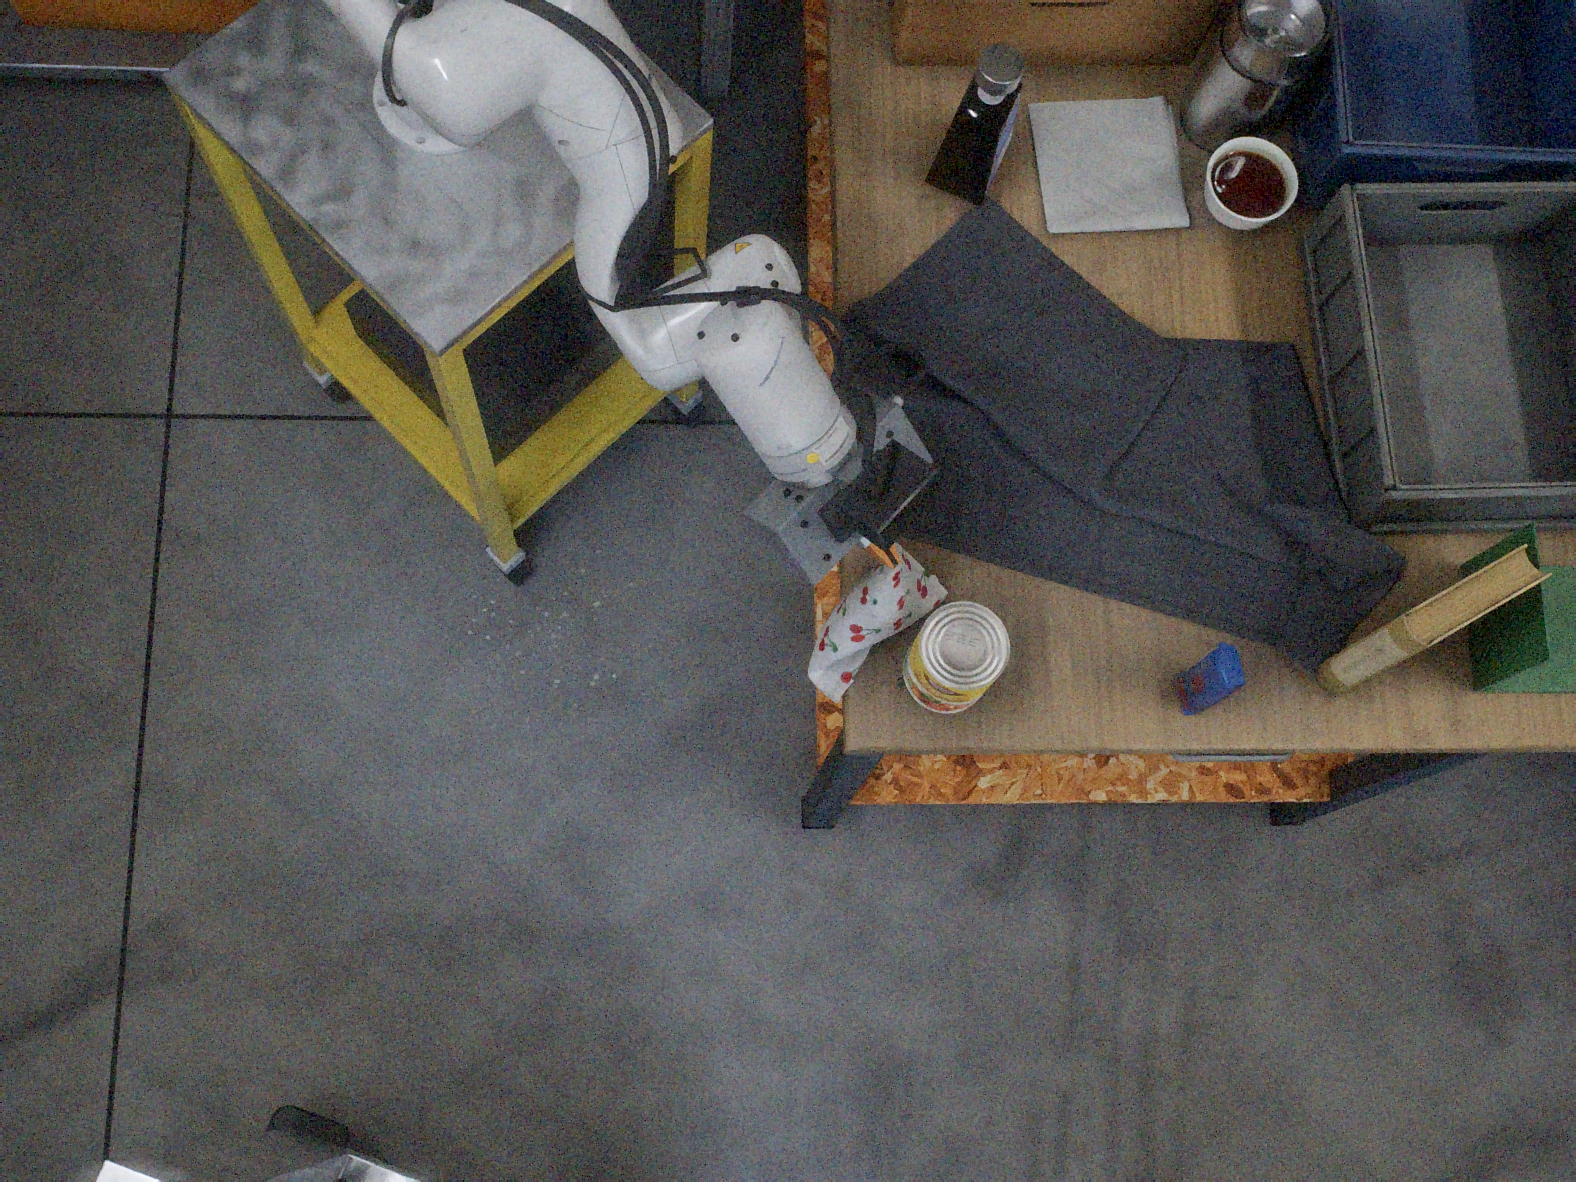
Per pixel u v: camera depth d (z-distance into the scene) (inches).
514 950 90.43
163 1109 87.04
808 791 89.96
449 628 94.67
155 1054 87.70
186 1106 87.16
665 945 91.10
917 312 64.84
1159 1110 90.86
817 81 95.53
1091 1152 90.03
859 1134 89.35
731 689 95.01
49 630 92.93
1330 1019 92.81
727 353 48.28
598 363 88.27
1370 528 63.10
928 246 65.66
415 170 66.31
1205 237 66.69
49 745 91.33
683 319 50.80
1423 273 66.49
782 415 49.64
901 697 60.95
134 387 96.88
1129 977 92.57
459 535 96.10
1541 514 63.36
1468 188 62.81
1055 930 92.92
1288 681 62.22
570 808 92.61
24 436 95.64
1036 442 63.08
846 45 67.68
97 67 95.07
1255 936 93.68
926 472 50.06
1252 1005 92.69
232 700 92.71
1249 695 61.97
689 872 92.21
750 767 93.95
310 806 91.56
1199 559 63.12
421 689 93.67
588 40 44.77
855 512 49.93
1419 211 64.06
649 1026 89.95
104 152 100.48
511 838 91.94
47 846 89.97
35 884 89.42
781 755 94.26
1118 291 65.79
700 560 96.81
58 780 90.90
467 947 90.29
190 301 98.49
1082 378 64.59
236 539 95.05
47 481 95.08
